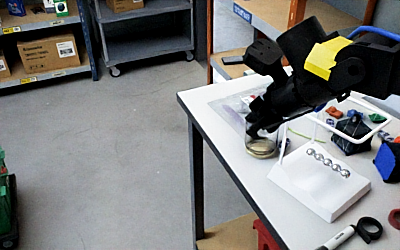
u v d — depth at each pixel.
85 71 3.160
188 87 2.923
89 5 2.964
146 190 2.067
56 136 2.464
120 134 2.468
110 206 1.981
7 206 1.728
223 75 1.932
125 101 2.782
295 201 0.825
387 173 0.855
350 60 0.441
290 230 0.764
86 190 2.075
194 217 1.491
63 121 2.596
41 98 2.837
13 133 2.499
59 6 2.642
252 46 0.566
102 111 2.684
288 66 1.315
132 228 1.865
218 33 3.730
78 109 2.710
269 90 0.586
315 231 0.761
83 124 2.564
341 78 0.460
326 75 0.473
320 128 1.031
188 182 2.109
